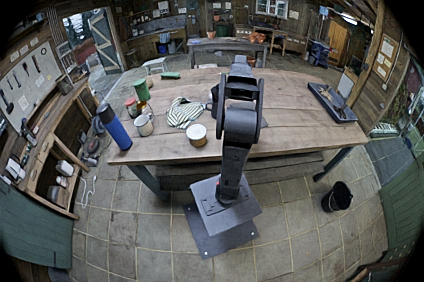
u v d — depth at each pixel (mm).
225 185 430
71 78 1379
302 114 777
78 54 5320
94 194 1325
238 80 283
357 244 759
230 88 243
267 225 1130
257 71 1102
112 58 2897
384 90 798
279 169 1185
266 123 717
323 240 934
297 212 1159
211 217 527
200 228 1147
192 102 842
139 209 1256
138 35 3028
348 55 3048
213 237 1096
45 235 555
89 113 1966
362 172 1273
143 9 2423
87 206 1229
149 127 696
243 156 313
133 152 662
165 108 838
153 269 918
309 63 3464
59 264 549
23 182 435
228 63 3002
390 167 1173
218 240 1079
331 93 942
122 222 1167
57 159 1216
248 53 3500
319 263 801
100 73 3771
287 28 3117
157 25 3059
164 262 967
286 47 3332
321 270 747
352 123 739
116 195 1334
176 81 1029
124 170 1514
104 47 2570
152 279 857
